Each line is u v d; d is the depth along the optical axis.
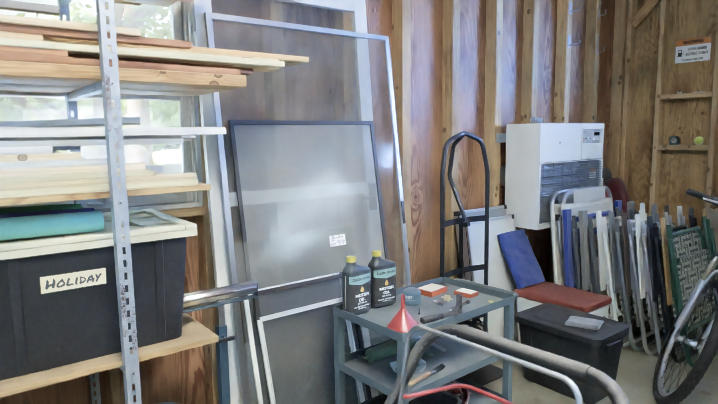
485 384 2.838
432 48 3.203
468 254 3.235
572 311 2.911
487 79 3.500
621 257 3.207
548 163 3.414
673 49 4.223
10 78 1.433
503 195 3.757
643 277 3.144
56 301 1.529
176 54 1.625
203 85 1.699
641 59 4.421
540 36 3.847
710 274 2.523
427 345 1.004
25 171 1.416
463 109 3.421
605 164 4.581
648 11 4.244
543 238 4.111
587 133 3.678
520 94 3.768
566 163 3.702
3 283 1.442
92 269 1.574
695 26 4.086
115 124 1.495
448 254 3.360
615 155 4.538
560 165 3.500
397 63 2.983
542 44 3.871
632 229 3.172
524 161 3.443
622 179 4.545
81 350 1.594
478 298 2.274
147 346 1.712
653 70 4.355
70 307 1.555
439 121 3.298
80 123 1.655
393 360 2.183
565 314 2.865
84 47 1.471
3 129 1.375
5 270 1.440
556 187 3.501
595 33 4.134
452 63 3.196
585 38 4.203
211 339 1.778
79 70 1.466
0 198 1.386
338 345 2.103
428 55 3.189
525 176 3.447
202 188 1.711
